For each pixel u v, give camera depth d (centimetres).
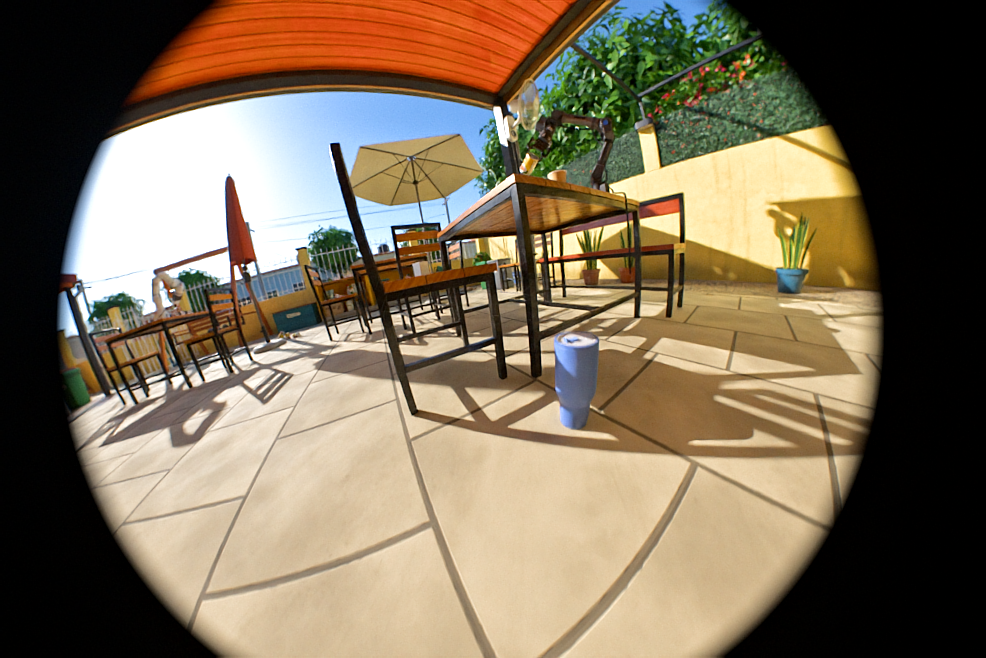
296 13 47.9
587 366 39.5
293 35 59.1
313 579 20.4
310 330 321.8
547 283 172.1
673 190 176.8
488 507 32.5
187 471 38.2
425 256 206.8
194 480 35.6
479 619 16.3
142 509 21.6
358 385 91.4
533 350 70.4
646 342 79.3
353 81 105.2
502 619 16.0
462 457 45.3
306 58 76.9
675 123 145.2
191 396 100.9
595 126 78.0
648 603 13.1
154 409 82.3
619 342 85.6
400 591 20.1
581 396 41.6
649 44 151.7
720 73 99.2
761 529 13.2
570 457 39.2
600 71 232.7
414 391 79.2
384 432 57.6
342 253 1148.5
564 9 68.3
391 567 23.5
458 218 93.3
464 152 237.4
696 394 43.5
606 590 16.3
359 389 87.3
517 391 67.6
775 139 76.7
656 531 20.7
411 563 24.2
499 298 272.7
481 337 129.7
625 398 51.6
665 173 177.0
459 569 22.9
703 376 48.7
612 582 16.9
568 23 76.8
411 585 21.0
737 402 35.2
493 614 16.7
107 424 58.6
